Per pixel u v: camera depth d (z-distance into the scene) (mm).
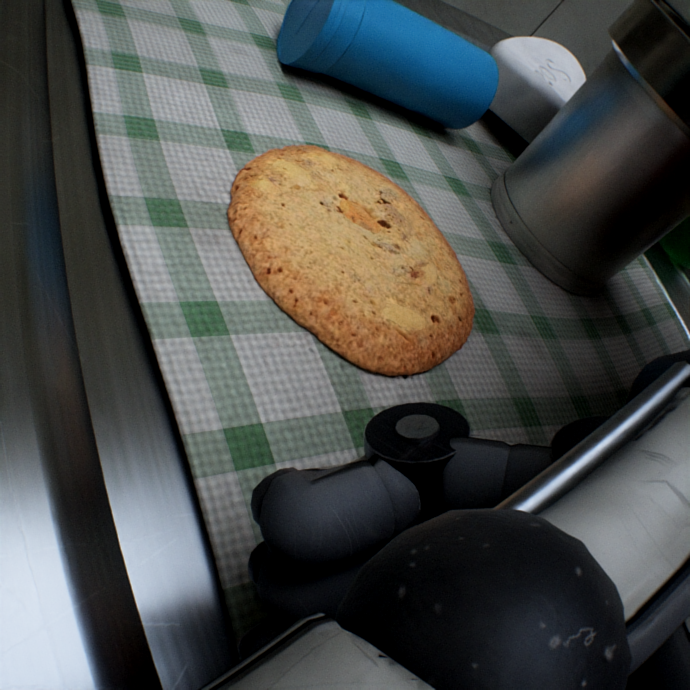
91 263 127
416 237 174
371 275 155
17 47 140
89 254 128
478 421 159
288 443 125
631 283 264
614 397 203
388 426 76
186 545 106
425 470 70
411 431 73
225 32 201
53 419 99
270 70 201
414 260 167
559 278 219
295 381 135
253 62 199
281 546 67
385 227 170
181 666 93
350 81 210
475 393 165
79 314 119
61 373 107
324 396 137
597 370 206
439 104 220
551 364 192
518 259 216
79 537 91
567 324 211
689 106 162
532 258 218
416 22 202
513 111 253
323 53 193
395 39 198
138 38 173
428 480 70
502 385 173
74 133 144
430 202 206
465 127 233
